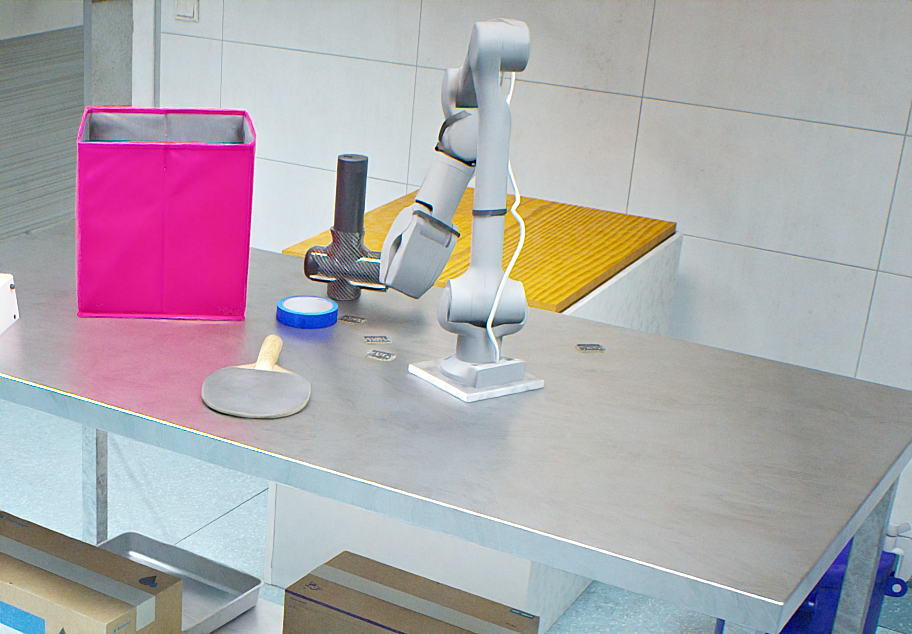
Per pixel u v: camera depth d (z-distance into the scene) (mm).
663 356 2423
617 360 2403
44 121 5981
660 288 3547
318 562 3575
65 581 2627
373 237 3431
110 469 4262
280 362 2374
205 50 4369
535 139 3883
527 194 3946
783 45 3455
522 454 2072
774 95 3504
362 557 2917
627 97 3708
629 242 3434
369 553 3486
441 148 2432
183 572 3242
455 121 2376
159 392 2257
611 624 3528
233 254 2501
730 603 1746
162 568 3262
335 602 2761
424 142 4067
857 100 3401
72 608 2543
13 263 2819
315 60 4174
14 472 4237
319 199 4316
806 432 2154
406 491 1963
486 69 2159
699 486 1987
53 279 2735
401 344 2455
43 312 2573
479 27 2148
